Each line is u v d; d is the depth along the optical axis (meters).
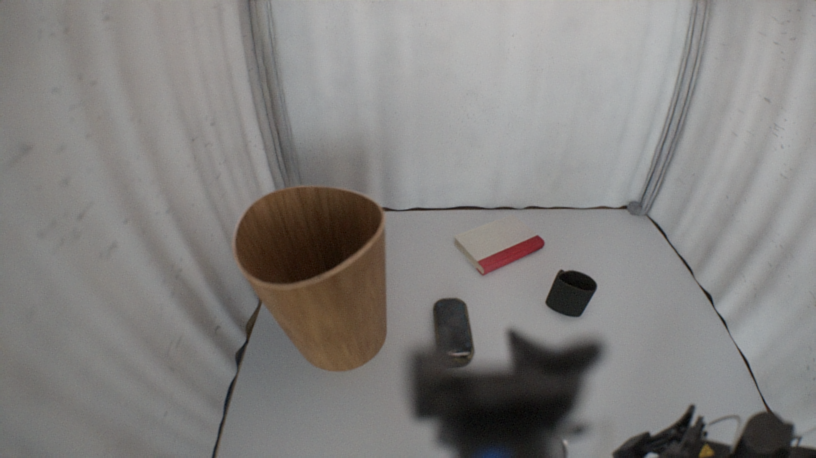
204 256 0.511
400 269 0.802
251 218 0.496
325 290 0.397
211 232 0.529
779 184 0.421
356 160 0.895
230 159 0.594
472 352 0.580
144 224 0.351
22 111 0.124
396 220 0.961
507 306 0.705
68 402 0.164
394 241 0.886
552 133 0.853
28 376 0.119
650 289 0.715
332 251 0.652
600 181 0.948
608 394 0.509
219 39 0.485
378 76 0.748
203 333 0.465
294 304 0.403
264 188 0.773
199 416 0.406
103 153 0.257
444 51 0.702
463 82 0.758
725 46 0.504
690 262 0.767
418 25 0.664
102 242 0.265
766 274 0.462
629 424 0.450
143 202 0.348
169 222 0.401
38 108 0.146
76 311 0.209
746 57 0.439
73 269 0.211
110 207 0.275
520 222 0.905
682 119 0.737
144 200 0.350
